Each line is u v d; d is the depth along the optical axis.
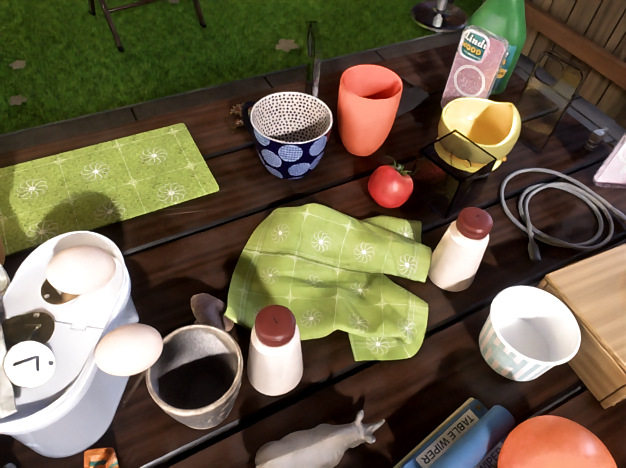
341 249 0.622
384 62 0.934
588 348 0.523
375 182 0.660
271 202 0.687
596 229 0.694
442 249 0.582
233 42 2.364
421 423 0.505
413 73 0.917
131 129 0.763
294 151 0.647
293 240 0.606
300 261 0.601
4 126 1.876
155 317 0.560
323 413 0.505
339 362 0.541
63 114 1.949
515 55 0.825
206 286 0.591
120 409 0.493
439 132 0.749
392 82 0.704
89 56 2.214
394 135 0.798
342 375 0.542
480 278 0.627
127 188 0.679
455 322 0.587
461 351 0.560
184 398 0.495
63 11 2.429
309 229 0.612
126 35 2.338
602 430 0.513
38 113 1.942
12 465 0.446
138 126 0.769
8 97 1.986
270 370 0.471
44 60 2.151
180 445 0.475
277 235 0.619
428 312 0.589
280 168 0.681
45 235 0.619
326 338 0.558
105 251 0.435
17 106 1.956
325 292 0.578
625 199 0.738
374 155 0.763
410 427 0.502
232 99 0.829
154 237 0.633
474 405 0.498
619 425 0.518
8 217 0.633
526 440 0.414
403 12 2.667
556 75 2.236
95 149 0.724
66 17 2.399
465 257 0.563
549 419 0.427
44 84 2.049
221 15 2.510
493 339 0.523
